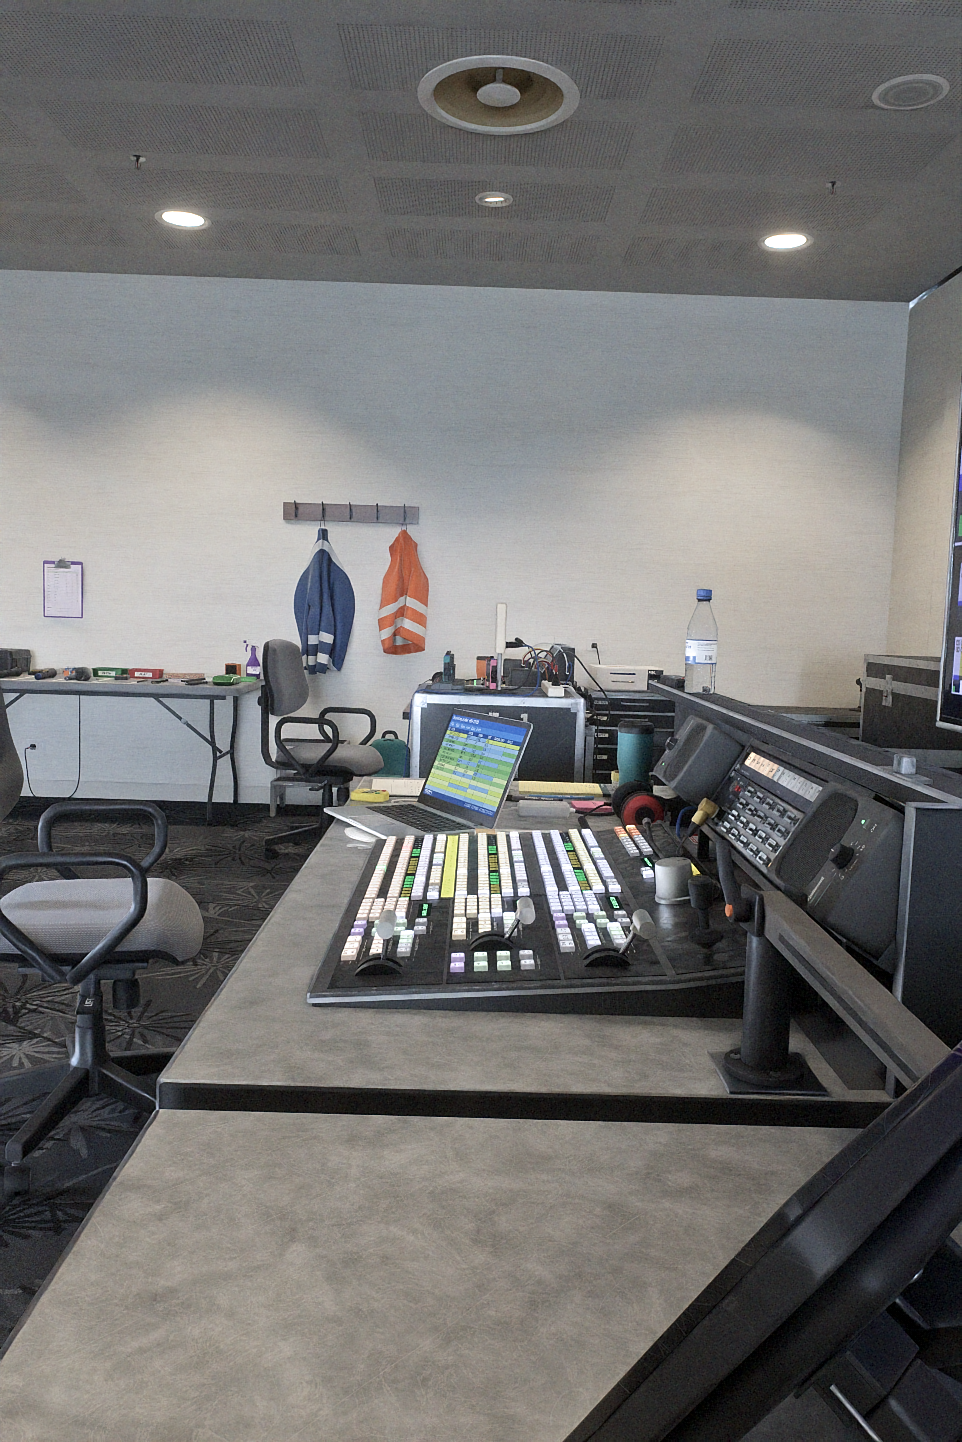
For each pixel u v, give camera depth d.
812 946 0.864
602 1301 0.648
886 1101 0.937
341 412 6.136
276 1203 0.742
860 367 6.135
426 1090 0.932
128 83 3.826
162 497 6.174
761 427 6.163
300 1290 0.648
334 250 5.538
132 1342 0.598
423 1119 0.872
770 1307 0.328
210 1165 0.789
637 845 1.709
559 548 6.220
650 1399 0.367
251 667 6.166
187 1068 0.953
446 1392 0.568
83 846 5.078
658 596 6.251
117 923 2.098
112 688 5.513
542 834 1.842
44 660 6.259
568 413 6.146
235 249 5.573
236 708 6.171
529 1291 0.655
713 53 3.493
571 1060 0.997
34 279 6.051
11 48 3.609
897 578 6.153
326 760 4.777
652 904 1.378
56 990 3.198
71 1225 2.000
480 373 6.121
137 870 2.079
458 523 6.202
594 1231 0.721
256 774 6.333
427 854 1.694
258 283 6.063
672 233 5.134
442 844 1.765
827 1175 0.332
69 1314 0.620
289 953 1.278
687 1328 0.352
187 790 6.327
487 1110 0.932
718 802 1.611
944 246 5.187
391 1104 0.931
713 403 6.148
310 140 4.243
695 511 6.206
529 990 1.107
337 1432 0.538
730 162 4.318
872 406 6.156
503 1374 0.583
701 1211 0.750
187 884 4.454
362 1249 0.692
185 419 6.132
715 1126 0.876
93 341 6.086
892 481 6.198
